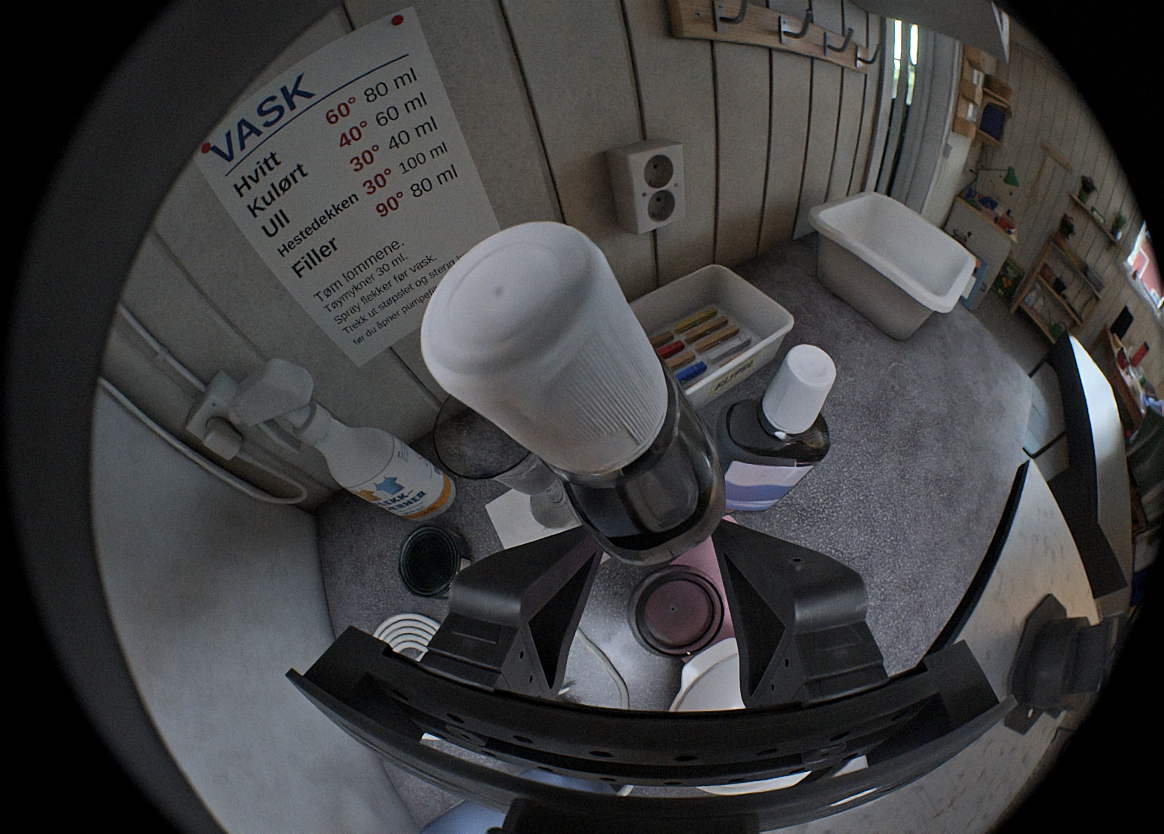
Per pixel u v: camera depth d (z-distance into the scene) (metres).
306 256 0.207
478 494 0.378
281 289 0.211
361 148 0.172
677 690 0.230
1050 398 0.756
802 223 0.511
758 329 0.408
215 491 0.230
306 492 0.323
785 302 0.447
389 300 0.287
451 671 0.052
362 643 0.056
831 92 0.283
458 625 0.064
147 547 0.101
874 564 0.240
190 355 0.173
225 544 0.213
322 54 0.091
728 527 0.110
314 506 0.413
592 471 0.071
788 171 0.395
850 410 0.336
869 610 0.218
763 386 0.380
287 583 0.280
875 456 0.298
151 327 0.122
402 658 0.056
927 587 0.202
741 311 0.421
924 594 0.200
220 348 0.196
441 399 0.418
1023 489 0.186
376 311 0.287
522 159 0.252
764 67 0.236
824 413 0.343
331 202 0.190
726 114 0.286
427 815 0.155
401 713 0.053
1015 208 0.739
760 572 0.074
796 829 0.096
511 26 0.145
